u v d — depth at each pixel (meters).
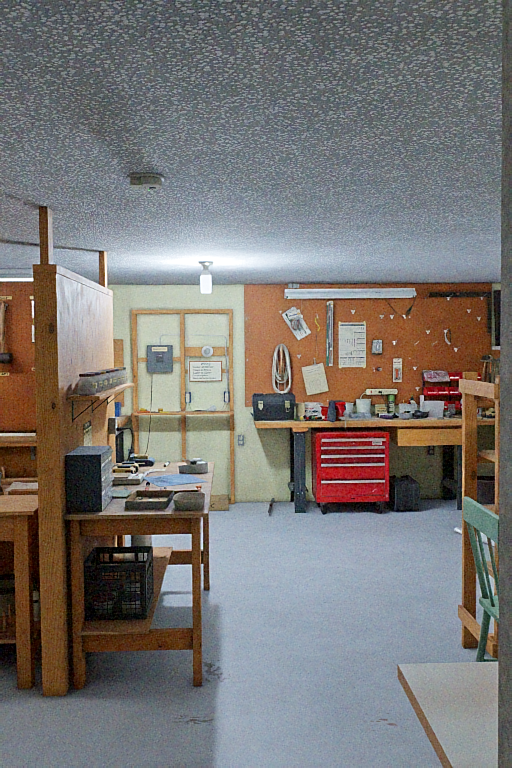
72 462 3.330
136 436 7.199
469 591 3.748
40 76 1.663
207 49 1.521
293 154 2.361
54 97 1.803
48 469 3.239
